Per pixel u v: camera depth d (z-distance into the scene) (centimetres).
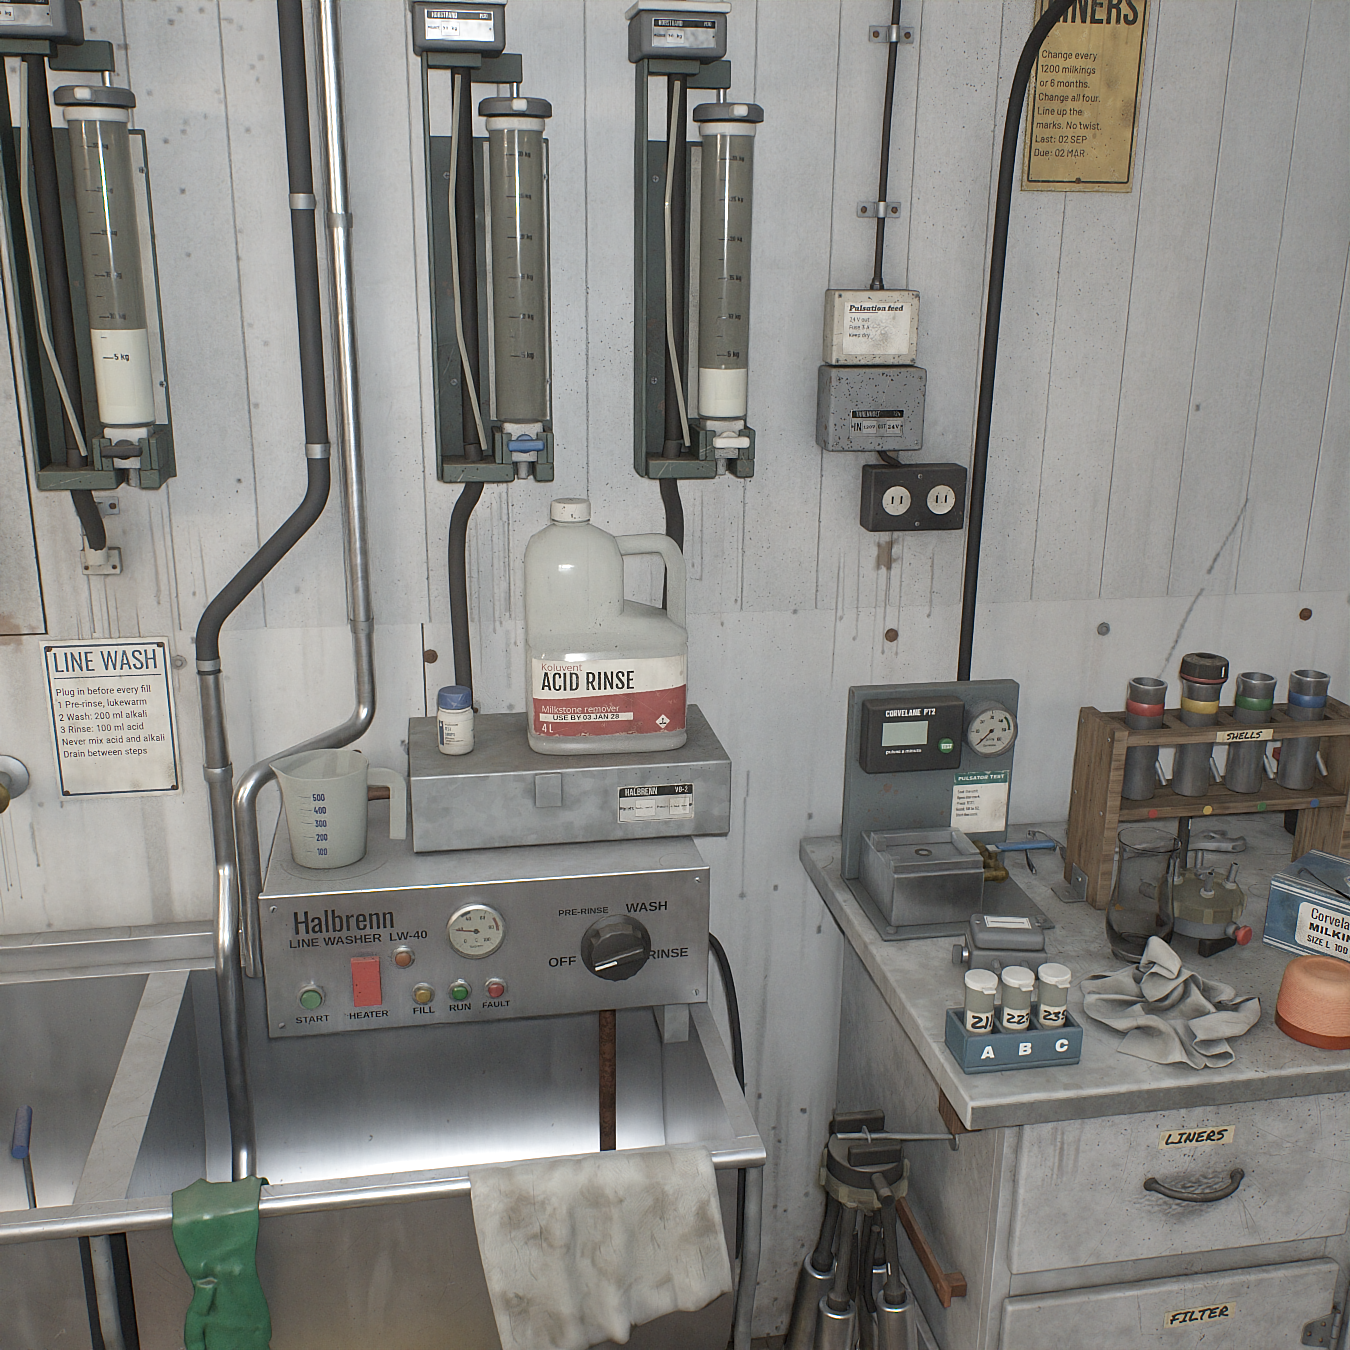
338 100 159.9
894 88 174.7
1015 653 200.2
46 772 180.9
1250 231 188.0
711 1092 165.0
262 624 180.2
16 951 182.9
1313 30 181.7
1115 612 201.0
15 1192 186.7
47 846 183.8
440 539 181.0
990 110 177.5
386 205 168.3
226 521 175.7
